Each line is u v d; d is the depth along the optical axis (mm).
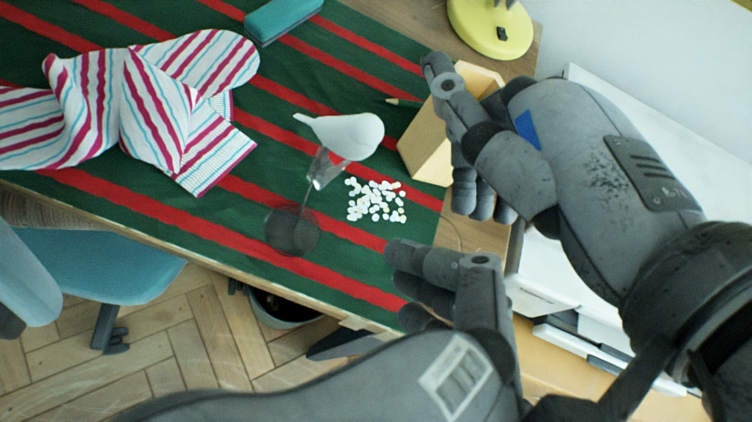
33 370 842
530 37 543
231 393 88
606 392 114
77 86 333
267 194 362
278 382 978
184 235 327
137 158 321
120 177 328
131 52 346
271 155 377
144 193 329
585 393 549
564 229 170
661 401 583
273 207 359
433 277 173
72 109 306
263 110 392
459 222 417
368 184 399
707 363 129
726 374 121
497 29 516
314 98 416
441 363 100
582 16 590
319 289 345
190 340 953
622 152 170
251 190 358
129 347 886
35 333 866
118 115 343
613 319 477
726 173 591
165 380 908
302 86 417
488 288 140
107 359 889
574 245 166
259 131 383
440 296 185
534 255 475
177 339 945
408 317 205
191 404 82
